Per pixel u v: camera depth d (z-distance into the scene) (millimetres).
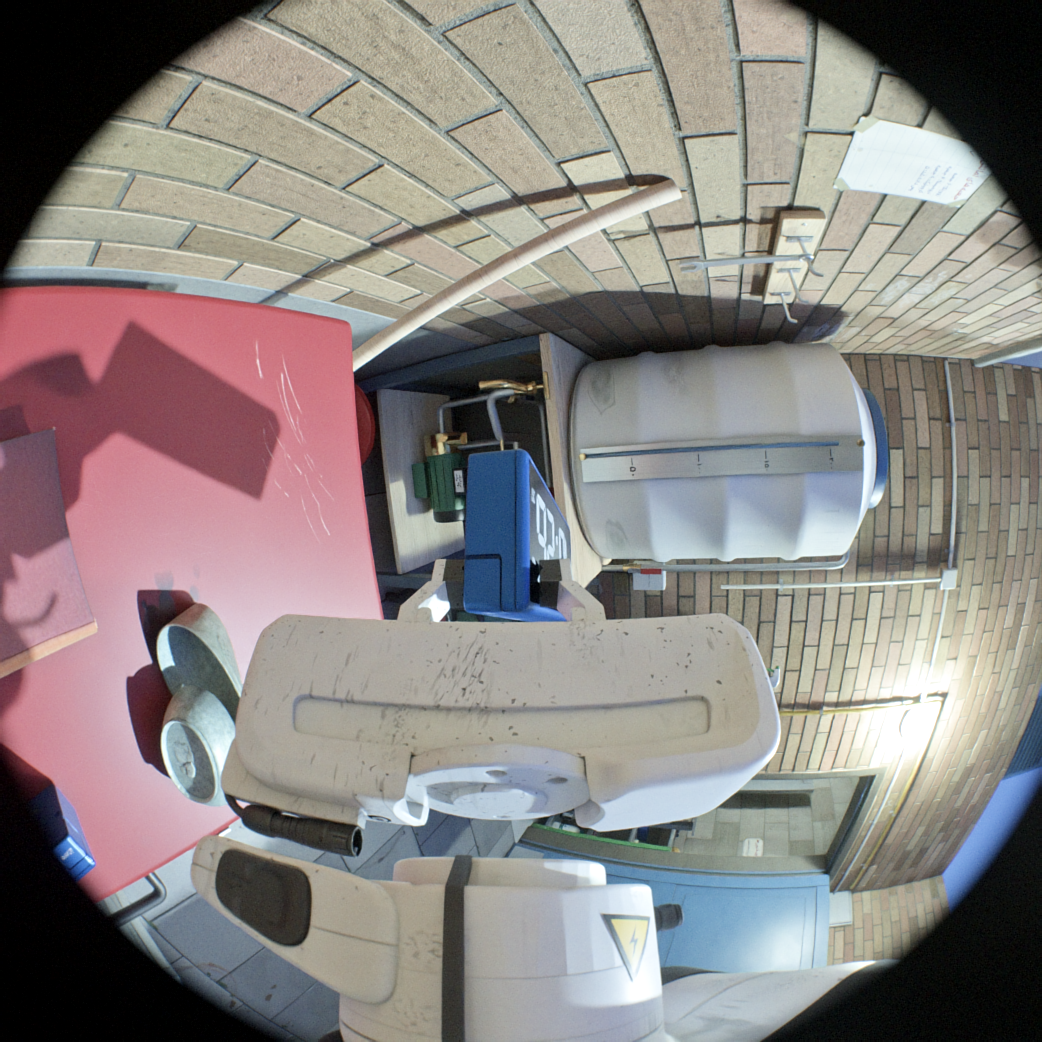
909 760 1302
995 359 833
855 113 188
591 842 2368
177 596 255
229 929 666
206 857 68
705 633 157
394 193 390
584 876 85
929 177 227
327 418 403
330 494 408
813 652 1506
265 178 291
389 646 151
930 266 453
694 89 227
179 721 204
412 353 1147
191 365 262
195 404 270
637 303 892
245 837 870
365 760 114
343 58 168
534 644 154
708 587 1673
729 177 369
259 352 323
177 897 572
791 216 419
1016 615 998
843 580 1419
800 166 316
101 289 173
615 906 70
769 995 52
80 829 108
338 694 133
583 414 1118
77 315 159
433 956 54
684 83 221
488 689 139
